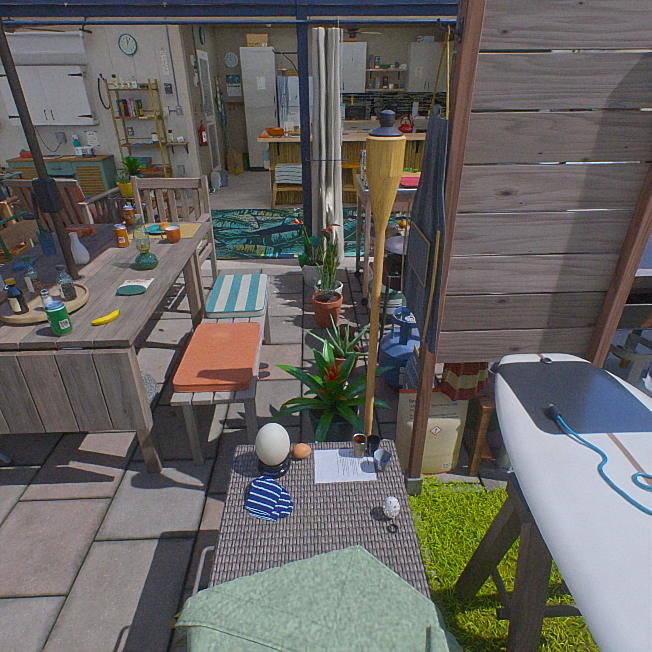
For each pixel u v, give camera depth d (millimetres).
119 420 1677
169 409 2337
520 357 1291
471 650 1321
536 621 1012
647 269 1520
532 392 1137
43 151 6350
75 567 1575
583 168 1266
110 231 2708
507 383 1177
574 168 1265
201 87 6824
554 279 1437
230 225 5349
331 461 1312
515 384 1171
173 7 3206
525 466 932
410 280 1475
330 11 3256
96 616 1429
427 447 1838
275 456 1206
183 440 2133
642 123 1213
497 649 1338
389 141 1025
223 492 1863
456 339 1535
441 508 1774
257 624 911
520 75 1144
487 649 1339
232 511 1161
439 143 1137
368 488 1224
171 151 6420
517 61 1128
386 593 968
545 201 1309
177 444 2109
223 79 8318
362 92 8227
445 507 1786
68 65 5706
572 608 1194
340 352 2438
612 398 1116
